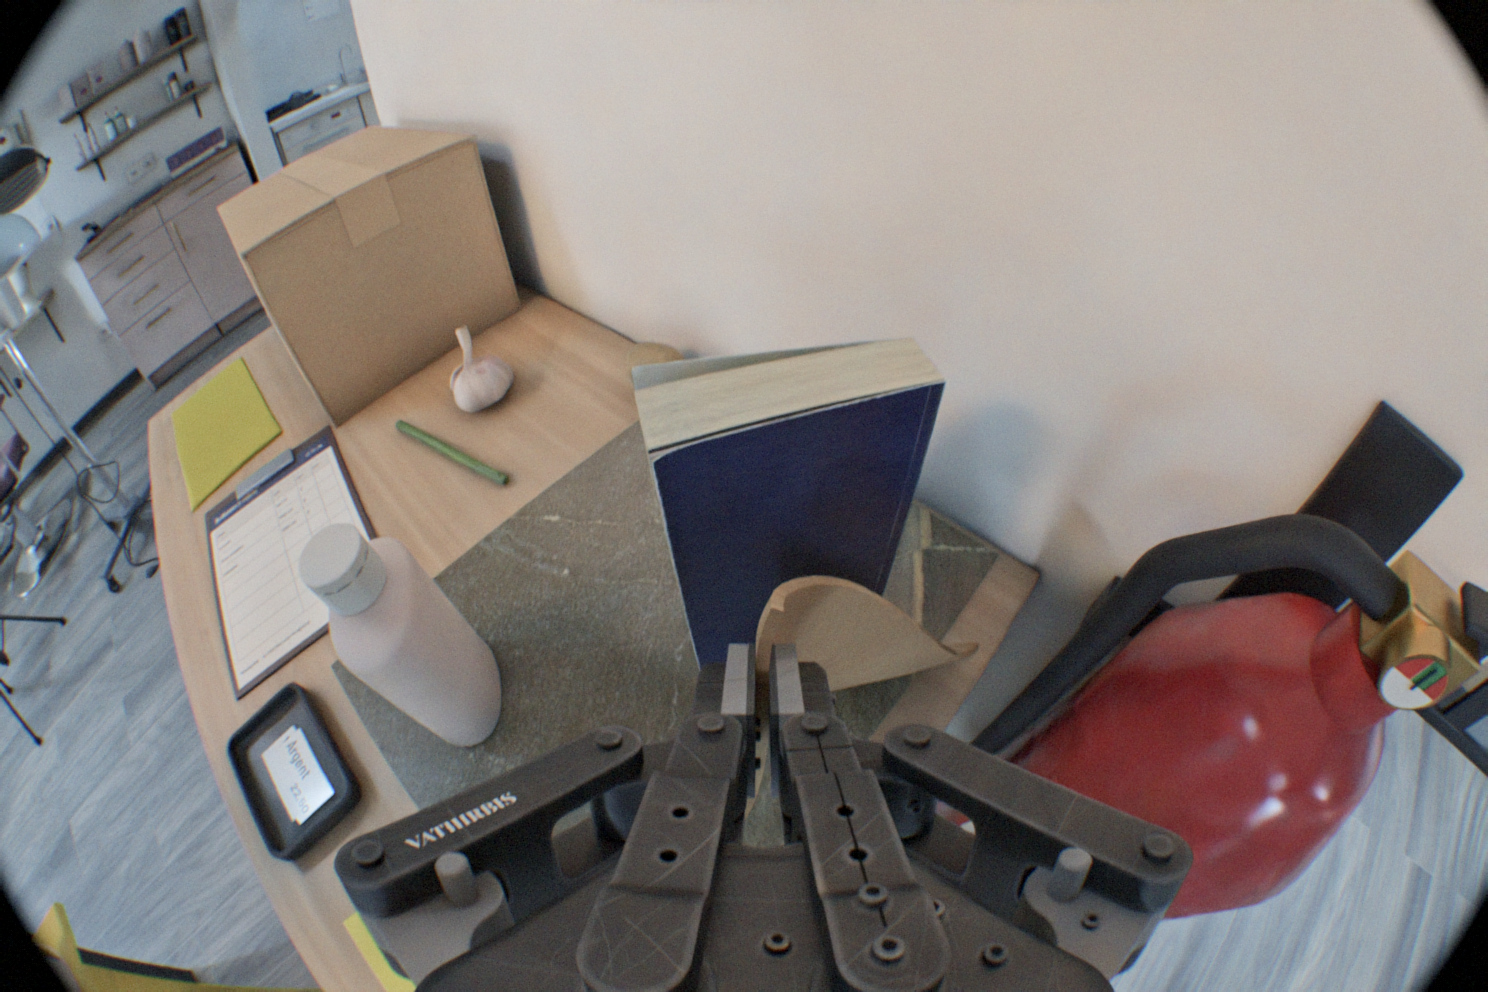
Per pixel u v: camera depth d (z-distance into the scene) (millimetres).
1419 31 53
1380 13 63
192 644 321
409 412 479
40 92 794
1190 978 635
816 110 266
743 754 104
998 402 310
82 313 1651
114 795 804
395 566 231
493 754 289
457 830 72
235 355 587
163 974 487
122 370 2015
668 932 51
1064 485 310
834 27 226
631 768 96
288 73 2000
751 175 324
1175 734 177
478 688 280
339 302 416
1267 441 203
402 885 61
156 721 975
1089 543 320
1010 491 343
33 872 523
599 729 104
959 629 335
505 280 545
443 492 416
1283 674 149
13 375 1349
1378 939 499
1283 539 135
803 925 59
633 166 384
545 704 309
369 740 290
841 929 51
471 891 65
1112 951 51
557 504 404
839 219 306
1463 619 85
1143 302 217
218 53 1387
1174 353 219
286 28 1814
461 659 266
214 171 1737
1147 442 255
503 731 298
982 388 313
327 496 413
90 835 700
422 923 60
